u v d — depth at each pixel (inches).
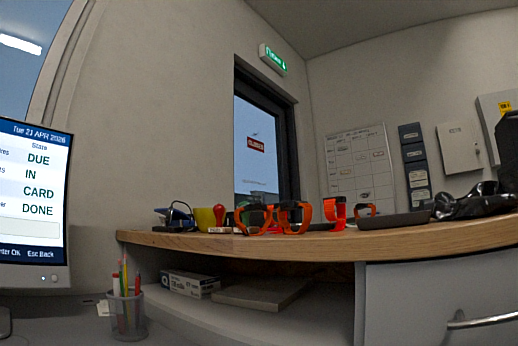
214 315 20.28
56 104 24.94
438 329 8.41
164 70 39.90
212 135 47.89
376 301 10.76
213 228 23.00
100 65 29.65
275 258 14.31
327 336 14.81
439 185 63.49
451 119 63.13
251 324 18.19
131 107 33.85
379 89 79.68
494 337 6.34
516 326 5.71
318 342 14.05
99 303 20.95
